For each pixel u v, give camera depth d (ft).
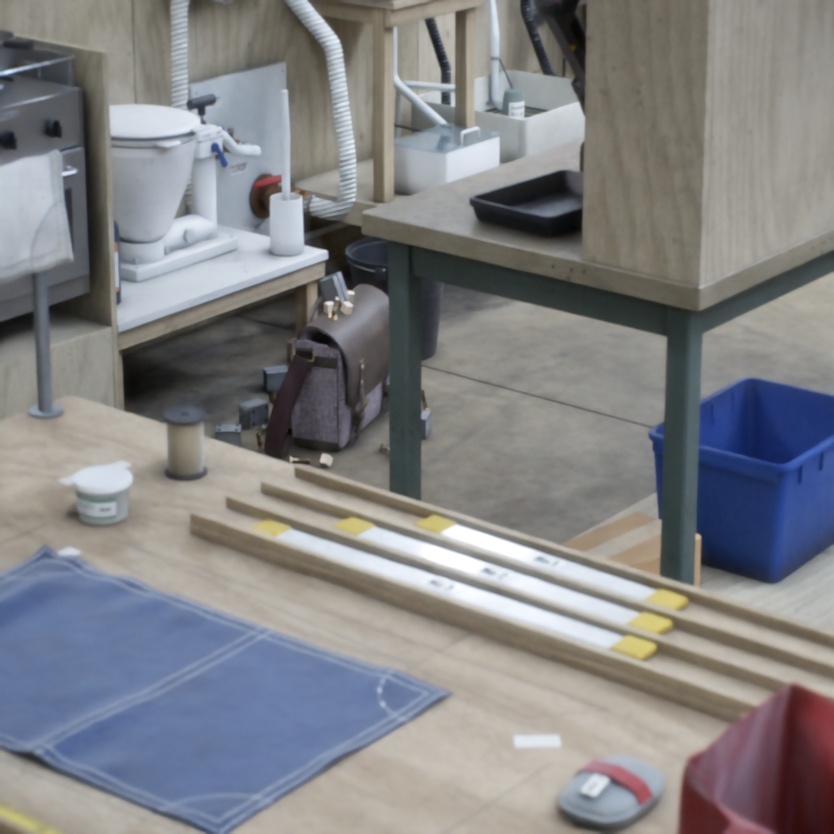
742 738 6.867
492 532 10.133
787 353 21.667
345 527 10.163
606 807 7.968
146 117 19.879
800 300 23.136
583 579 9.691
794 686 7.051
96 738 8.559
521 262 13.078
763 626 9.348
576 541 14.523
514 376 21.089
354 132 23.562
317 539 10.072
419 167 22.324
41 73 18.714
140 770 8.354
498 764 8.405
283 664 9.130
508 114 24.642
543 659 9.178
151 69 21.191
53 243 11.473
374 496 10.521
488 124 23.242
